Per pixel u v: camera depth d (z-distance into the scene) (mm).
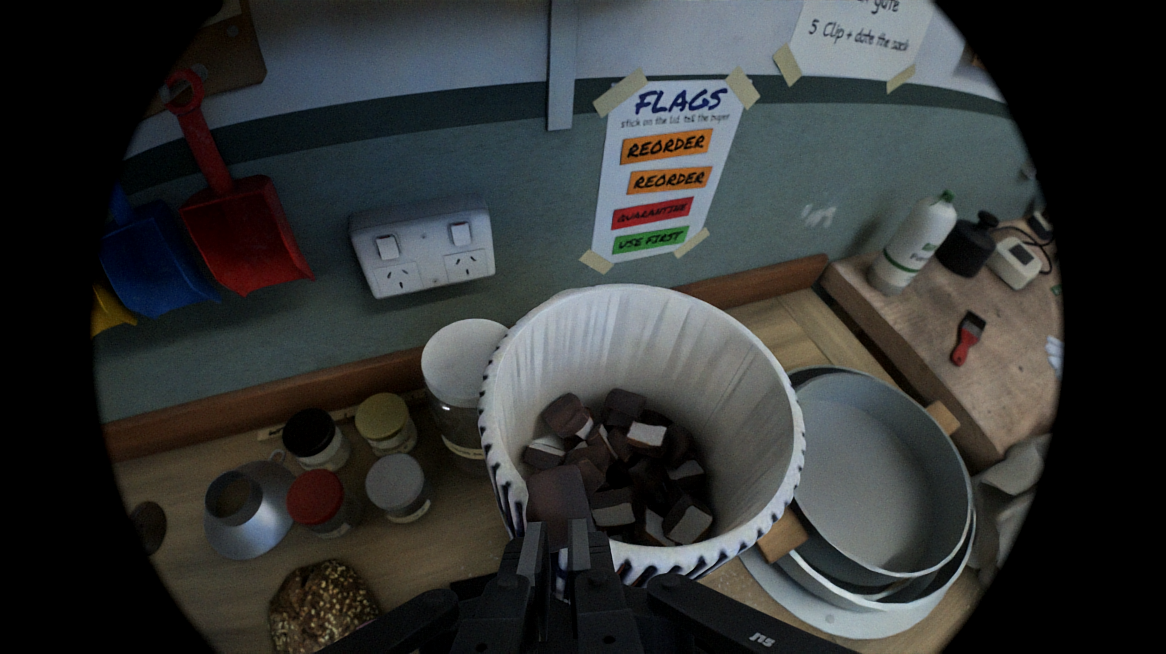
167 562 366
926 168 599
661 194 455
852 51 391
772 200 530
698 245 546
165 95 170
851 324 727
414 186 350
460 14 266
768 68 379
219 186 234
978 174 675
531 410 330
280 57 243
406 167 335
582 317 291
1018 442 489
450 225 350
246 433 475
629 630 79
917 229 571
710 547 174
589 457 320
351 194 334
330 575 364
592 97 346
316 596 343
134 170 244
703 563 174
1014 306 676
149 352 360
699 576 208
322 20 237
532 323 258
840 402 548
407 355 483
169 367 383
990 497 460
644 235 493
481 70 300
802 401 544
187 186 274
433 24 265
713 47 346
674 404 353
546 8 282
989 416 516
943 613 388
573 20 289
